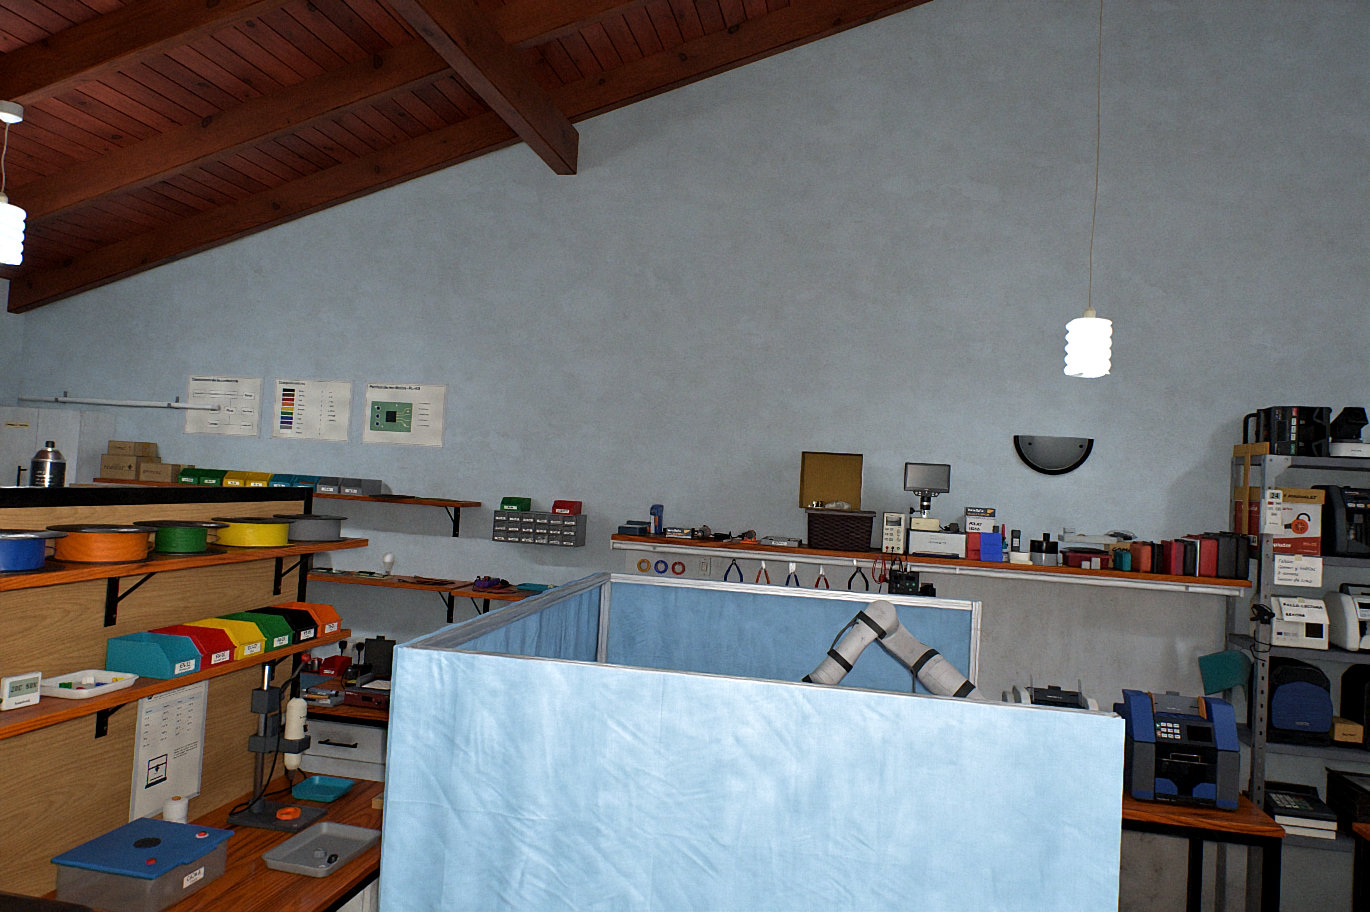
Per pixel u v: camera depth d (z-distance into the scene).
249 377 4.675
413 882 1.752
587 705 1.700
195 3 3.025
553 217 4.396
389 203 4.569
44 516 1.891
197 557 2.029
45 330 4.936
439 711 1.755
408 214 4.546
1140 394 3.847
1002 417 3.951
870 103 4.123
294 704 2.382
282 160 4.341
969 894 1.565
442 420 4.457
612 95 4.254
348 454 4.551
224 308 4.726
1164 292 3.846
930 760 1.598
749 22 4.142
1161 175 3.870
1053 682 3.844
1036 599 3.872
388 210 4.569
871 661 3.166
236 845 2.224
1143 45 3.907
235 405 4.684
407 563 4.462
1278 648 3.407
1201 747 3.150
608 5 3.504
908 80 4.095
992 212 3.998
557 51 4.004
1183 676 3.747
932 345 4.022
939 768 1.594
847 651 2.517
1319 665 3.670
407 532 4.470
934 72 4.074
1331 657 3.370
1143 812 3.076
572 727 1.705
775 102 4.209
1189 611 3.754
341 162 4.502
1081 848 1.545
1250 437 3.757
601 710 1.690
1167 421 3.821
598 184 4.359
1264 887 3.019
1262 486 3.457
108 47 3.084
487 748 1.731
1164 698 3.312
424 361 4.493
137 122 3.750
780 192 4.185
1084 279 3.911
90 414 4.666
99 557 1.831
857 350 4.085
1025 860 1.555
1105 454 3.863
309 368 4.615
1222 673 3.545
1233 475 3.729
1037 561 3.635
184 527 2.040
